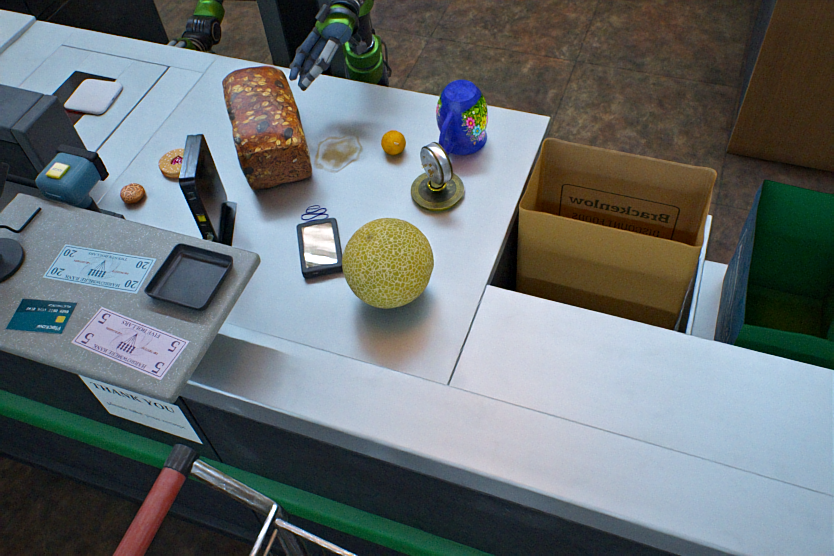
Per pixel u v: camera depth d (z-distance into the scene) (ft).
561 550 3.854
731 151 8.689
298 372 3.851
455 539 4.291
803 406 3.703
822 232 4.851
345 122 5.157
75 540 6.434
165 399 3.357
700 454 3.585
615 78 9.636
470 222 4.546
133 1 8.067
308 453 4.042
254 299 4.293
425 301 4.214
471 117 4.660
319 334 4.123
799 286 5.293
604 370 3.886
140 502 6.005
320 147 5.021
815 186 8.336
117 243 3.900
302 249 4.422
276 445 4.118
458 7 10.773
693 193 4.700
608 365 3.902
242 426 4.072
